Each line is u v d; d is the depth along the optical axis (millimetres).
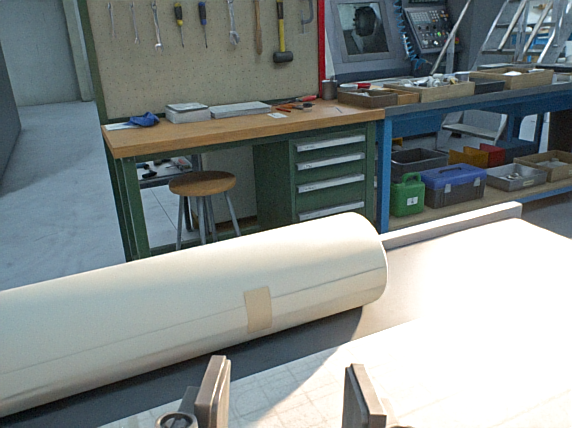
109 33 2206
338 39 4517
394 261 1027
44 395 631
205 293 690
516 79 2559
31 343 608
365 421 142
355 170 2331
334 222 821
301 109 2357
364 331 801
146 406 669
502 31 4655
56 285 666
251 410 604
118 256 2882
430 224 1138
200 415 141
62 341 619
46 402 656
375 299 833
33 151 5773
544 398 595
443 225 1135
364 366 174
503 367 651
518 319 751
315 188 2235
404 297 892
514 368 648
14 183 4508
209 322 688
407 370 656
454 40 4493
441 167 2931
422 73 4833
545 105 3109
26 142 6315
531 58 9445
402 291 912
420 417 578
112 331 641
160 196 3898
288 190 2249
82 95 9970
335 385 637
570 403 585
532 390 609
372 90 2449
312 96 2620
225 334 710
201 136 1933
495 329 730
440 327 743
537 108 3088
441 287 917
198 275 701
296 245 764
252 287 714
